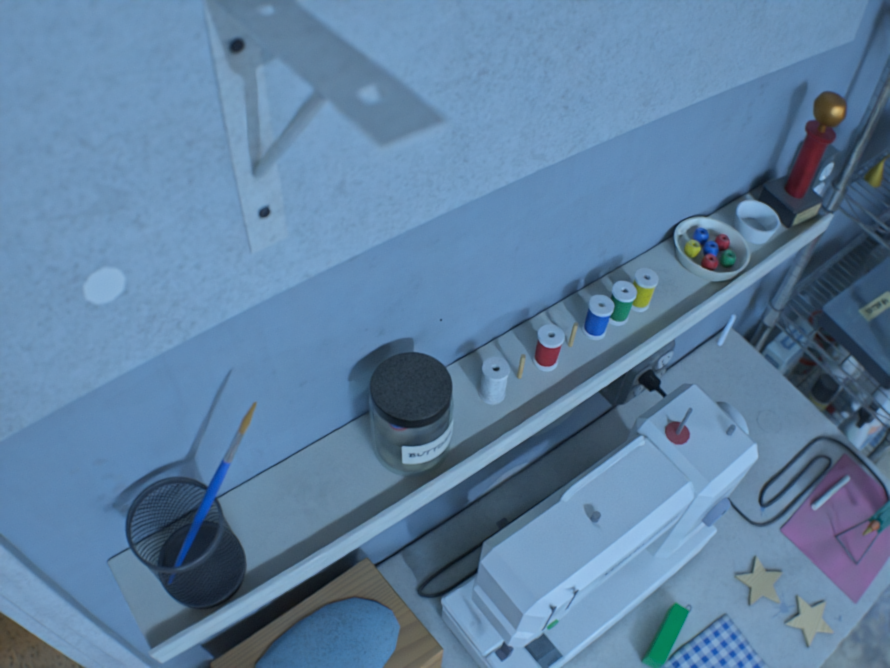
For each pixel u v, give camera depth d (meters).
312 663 0.838
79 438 0.498
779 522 1.100
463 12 0.438
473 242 0.647
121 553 0.624
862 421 1.266
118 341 0.447
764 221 0.922
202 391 0.554
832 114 0.800
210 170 0.405
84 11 0.291
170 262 0.432
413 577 1.034
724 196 0.931
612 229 0.794
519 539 0.760
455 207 0.575
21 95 0.298
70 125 0.327
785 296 1.244
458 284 0.678
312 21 0.294
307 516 0.660
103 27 0.303
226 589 0.609
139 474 0.571
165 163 0.382
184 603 0.591
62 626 0.624
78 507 0.547
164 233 0.414
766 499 1.125
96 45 0.307
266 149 0.418
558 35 0.505
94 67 0.315
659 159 0.752
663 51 0.597
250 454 0.655
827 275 1.694
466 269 0.670
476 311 0.732
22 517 0.509
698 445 0.837
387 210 0.528
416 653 0.864
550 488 1.130
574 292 0.841
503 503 1.112
